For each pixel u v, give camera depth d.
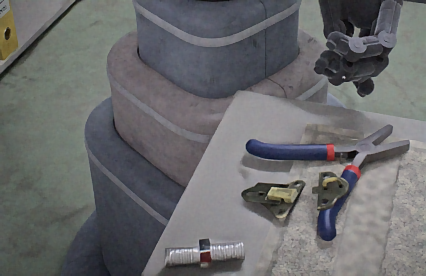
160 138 0.968
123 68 0.996
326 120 0.647
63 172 1.646
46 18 2.131
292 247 0.517
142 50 1.007
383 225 0.536
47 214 1.536
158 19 0.937
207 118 0.907
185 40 0.911
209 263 0.496
